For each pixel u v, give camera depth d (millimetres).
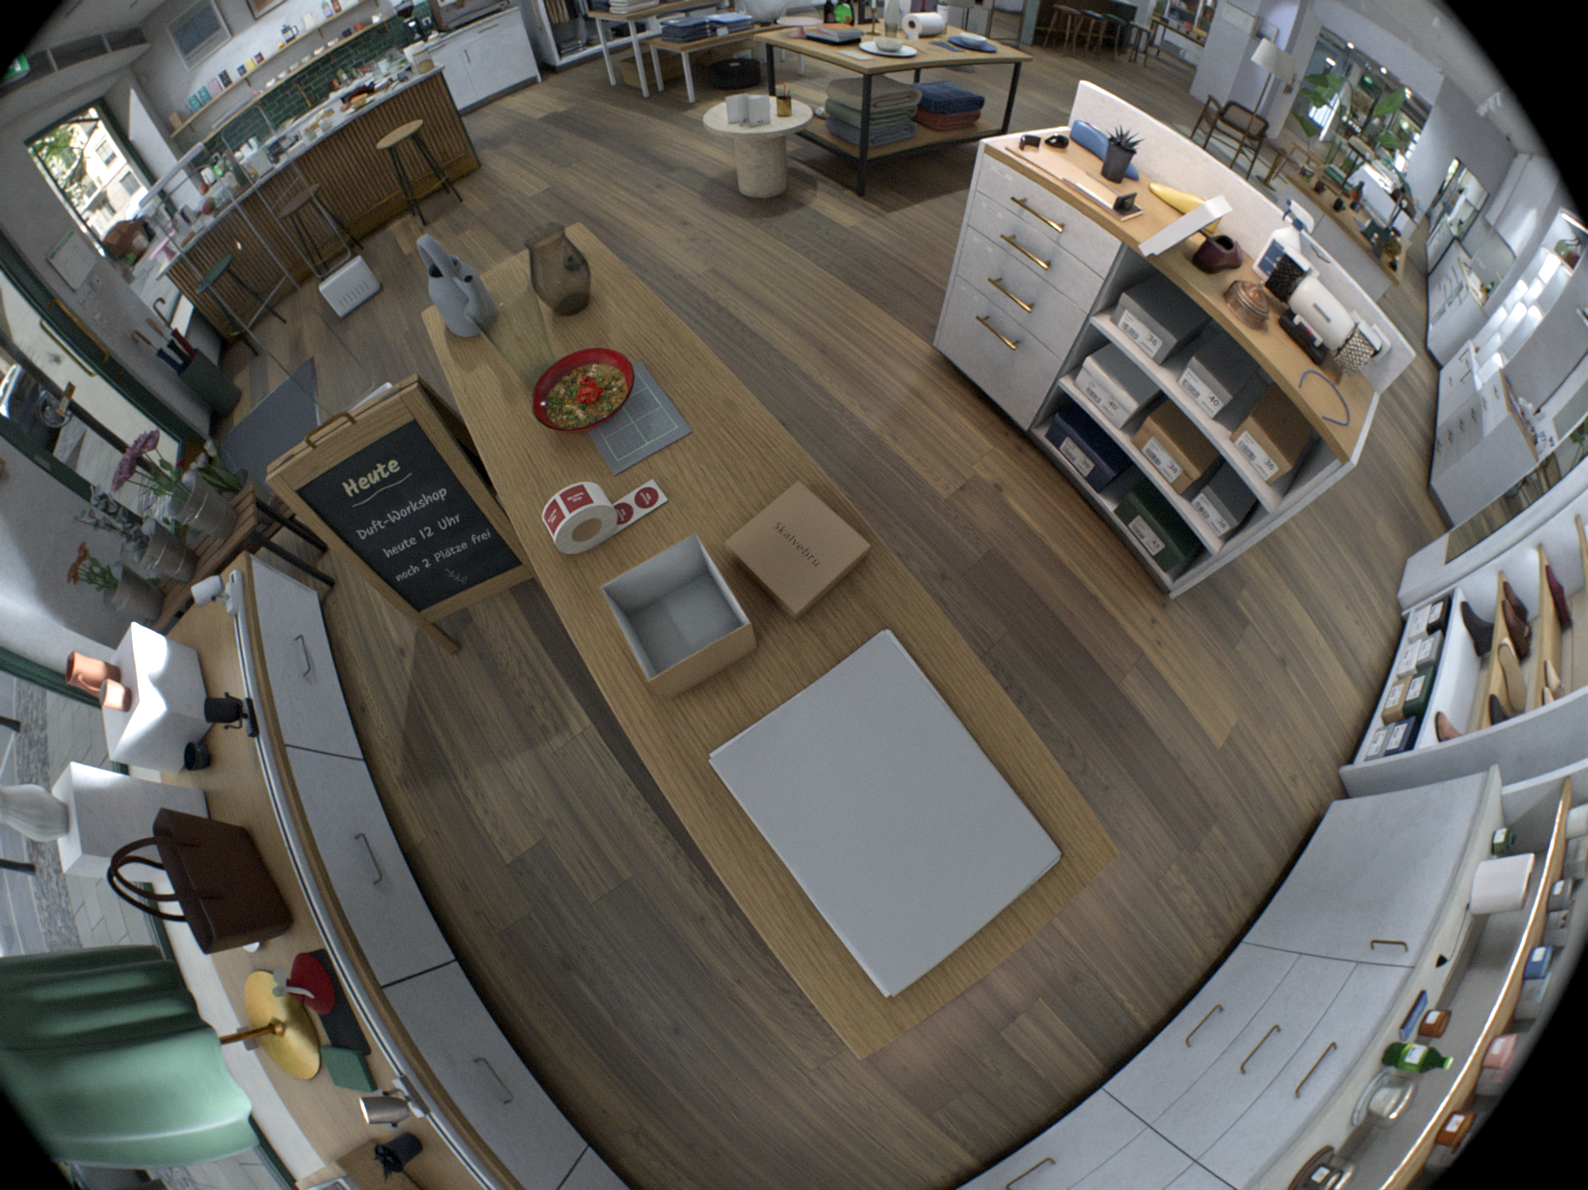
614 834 1446
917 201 2366
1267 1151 329
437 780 1520
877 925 551
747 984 1274
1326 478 797
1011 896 548
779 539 701
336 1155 655
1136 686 1475
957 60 1760
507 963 1311
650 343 881
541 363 887
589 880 1401
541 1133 931
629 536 752
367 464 1067
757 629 694
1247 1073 596
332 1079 751
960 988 519
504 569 1494
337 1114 721
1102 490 1620
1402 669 1205
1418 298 2374
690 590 716
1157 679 1474
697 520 753
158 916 571
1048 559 1644
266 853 999
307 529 1758
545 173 2764
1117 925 1223
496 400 866
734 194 2454
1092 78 3446
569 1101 1137
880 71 1701
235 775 1078
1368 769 1090
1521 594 630
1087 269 1119
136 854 681
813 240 2259
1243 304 811
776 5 2577
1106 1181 600
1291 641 1454
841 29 1751
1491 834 366
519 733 1563
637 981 1288
